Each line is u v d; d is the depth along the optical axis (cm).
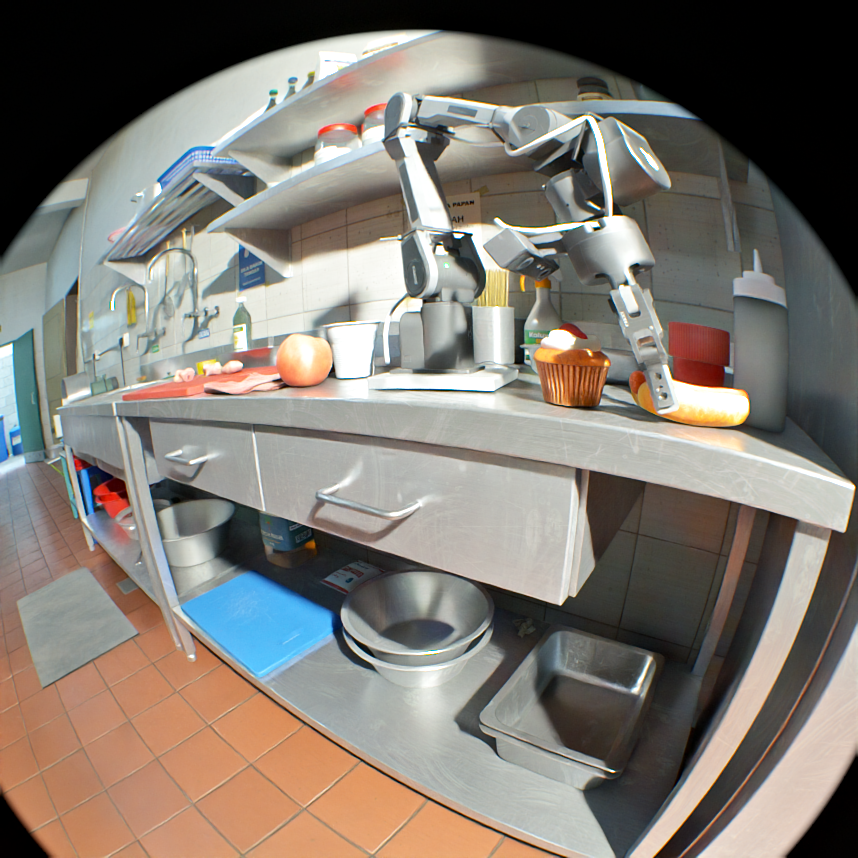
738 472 27.0
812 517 23.6
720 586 79.4
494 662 100.9
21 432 487.4
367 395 48.9
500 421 38.2
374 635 104.1
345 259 112.4
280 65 89.5
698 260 62.5
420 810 86.2
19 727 88.4
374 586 107.5
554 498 39.0
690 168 50.4
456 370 50.9
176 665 130.7
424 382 49.3
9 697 98.9
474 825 81.5
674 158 48.6
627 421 34.1
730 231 54.3
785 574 27.1
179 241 159.9
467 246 49.2
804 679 28.6
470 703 89.4
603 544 50.1
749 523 70.9
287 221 108.9
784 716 30.6
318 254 117.1
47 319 360.7
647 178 22.5
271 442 60.8
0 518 279.3
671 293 69.3
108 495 188.5
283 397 54.4
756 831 28.9
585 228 28.7
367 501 53.2
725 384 48.2
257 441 62.8
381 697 92.1
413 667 85.4
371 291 111.7
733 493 27.8
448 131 43.0
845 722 21.1
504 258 30.9
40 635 135.0
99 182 219.8
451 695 91.9
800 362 47.6
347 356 65.5
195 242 152.4
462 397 44.8
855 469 24.8
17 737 84.2
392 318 111.2
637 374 33.8
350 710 88.5
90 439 134.7
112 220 209.3
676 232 62.5
